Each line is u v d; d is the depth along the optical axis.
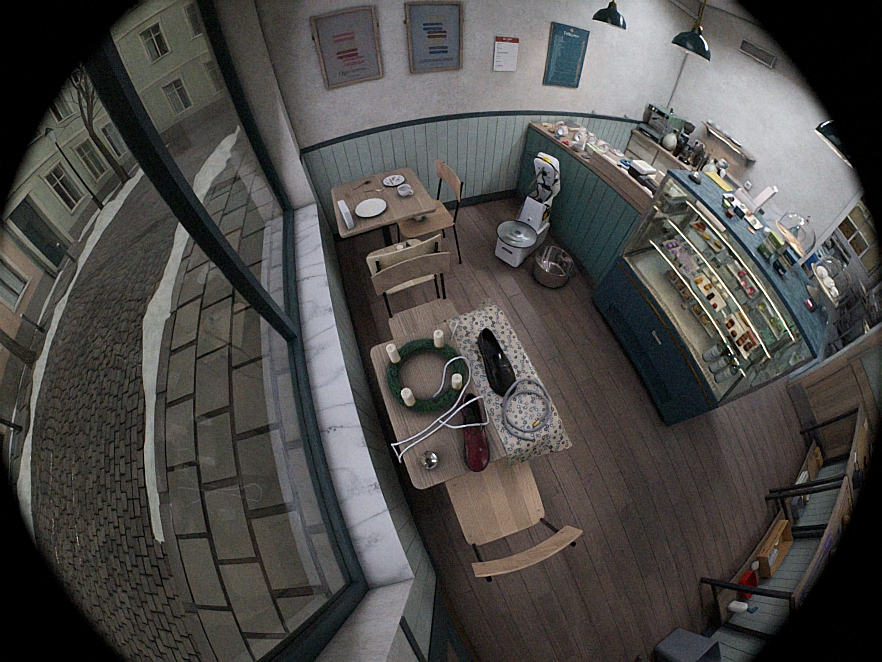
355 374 1.448
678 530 1.248
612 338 1.989
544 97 1.827
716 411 1.623
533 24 1.199
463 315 1.248
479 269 2.332
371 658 0.334
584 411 1.738
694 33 0.500
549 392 1.816
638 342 1.706
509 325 1.215
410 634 0.487
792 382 1.524
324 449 1.081
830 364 0.984
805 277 0.686
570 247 2.310
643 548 1.241
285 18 0.804
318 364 1.266
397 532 0.938
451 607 1.138
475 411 1.020
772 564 0.683
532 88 1.732
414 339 1.200
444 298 1.628
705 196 0.906
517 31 1.251
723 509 1.233
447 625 0.890
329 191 2.065
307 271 1.547
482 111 1.858
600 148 1.841
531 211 2.072
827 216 0.747
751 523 1.093
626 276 1.631
